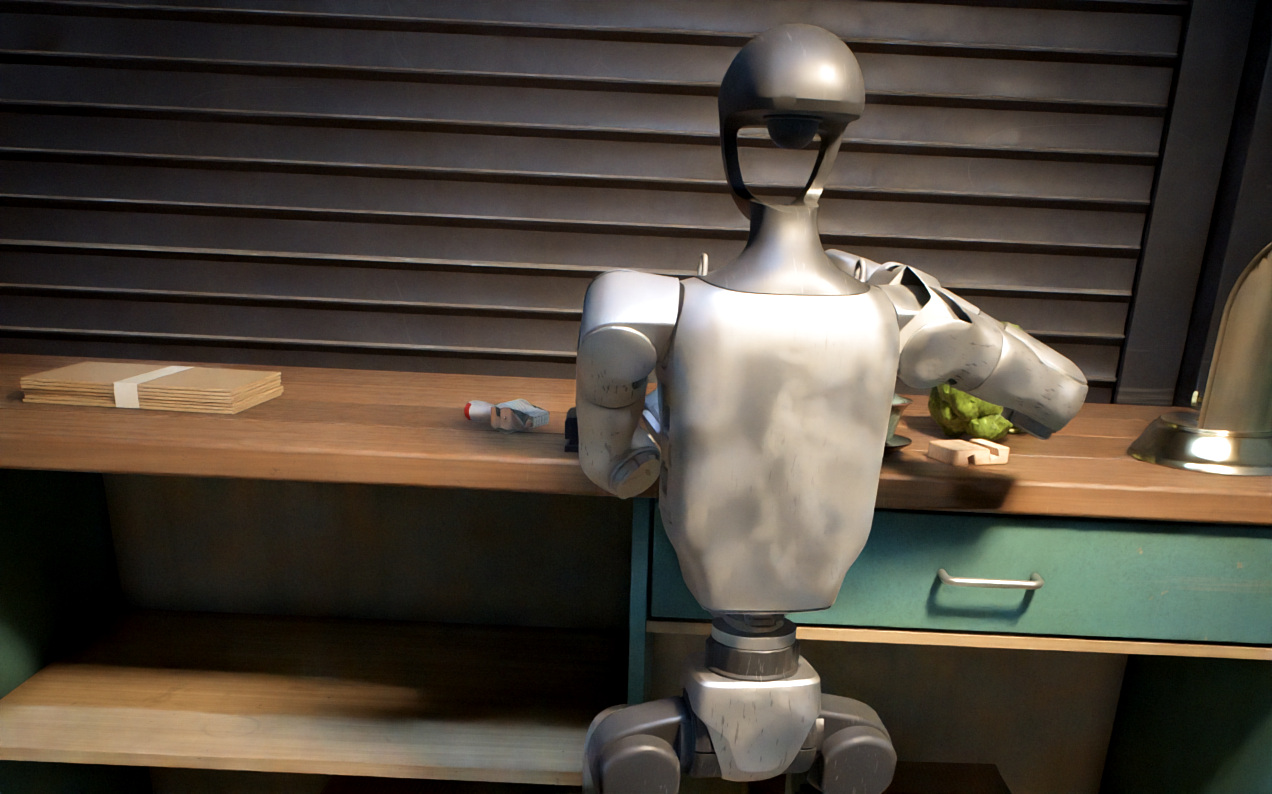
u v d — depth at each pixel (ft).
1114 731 7.087
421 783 6.474
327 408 5.324
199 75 6.186
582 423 3.923
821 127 3.516
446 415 5.291
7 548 5.668
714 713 4.004
